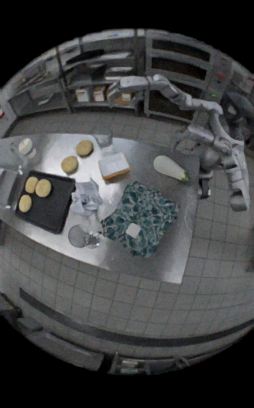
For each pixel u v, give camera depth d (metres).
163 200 0.594
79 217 0.638
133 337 1.120
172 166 0.629
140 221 0.569
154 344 1.069
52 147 0.757
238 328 0.973
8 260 1.351
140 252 0.534
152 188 0.672
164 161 0.628
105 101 1.816
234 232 1.459
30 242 1.445
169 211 0.582
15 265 1.341
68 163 0.674
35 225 0.606
